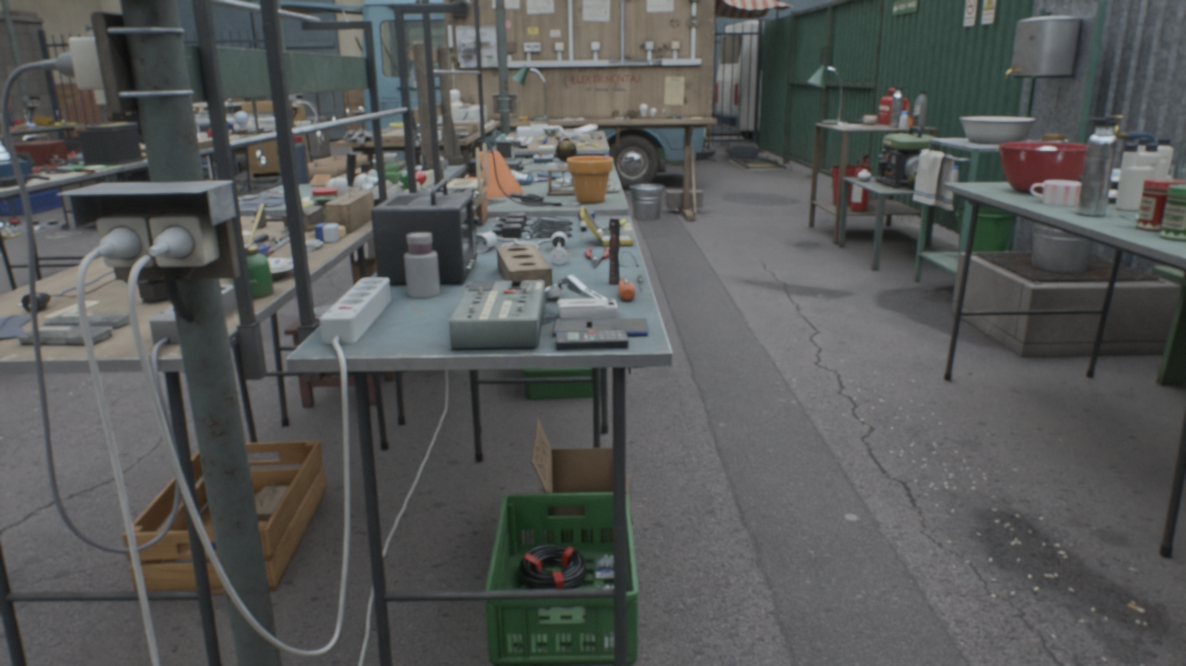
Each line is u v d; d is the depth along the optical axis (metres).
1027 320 3.228
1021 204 2.411
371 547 1.357
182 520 2.049
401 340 1.243
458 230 1.530
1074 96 3.795
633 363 1.179
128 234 0.917
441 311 1.392
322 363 1.174
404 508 2.187
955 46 5.380
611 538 1.990
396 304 1.439
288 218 1.249
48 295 1.449
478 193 2.042
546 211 2.362
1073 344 3.259
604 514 1.935
